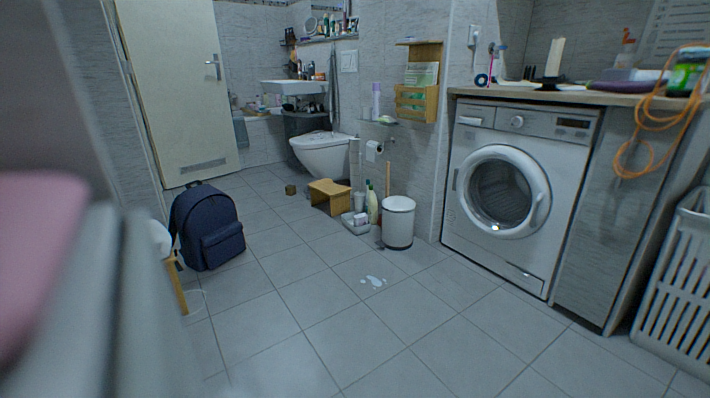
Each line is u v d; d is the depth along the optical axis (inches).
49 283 6.04
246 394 7.78
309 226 80.83
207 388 40.38
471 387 39.90
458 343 46.21
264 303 54.74
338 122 108.89
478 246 62.70
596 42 57.70
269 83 109.11
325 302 54.72
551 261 50.72
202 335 48.41
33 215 7.72
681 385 39.67
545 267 51.82
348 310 52.83
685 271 38.56
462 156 60.75
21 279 5.56
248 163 128.15
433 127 62.39
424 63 58.90
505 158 51.42
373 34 71.00
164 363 7.20
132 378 6.11
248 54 139.97
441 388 39.85
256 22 137.64
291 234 77.13
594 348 45.01
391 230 68.03
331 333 48.35
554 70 44.77
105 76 61.42
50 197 8.86
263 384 40.76
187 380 11.07
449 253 68.21
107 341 10.61
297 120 112.74
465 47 57.56
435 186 65.95
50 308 6.81
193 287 59.08
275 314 52.26
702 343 39.08
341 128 109.63
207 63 102.86
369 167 85.02
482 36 59.20
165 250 47.62
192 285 59.63
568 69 62.43
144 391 5.86
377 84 70.28
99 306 7.08
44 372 5.37
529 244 53.26
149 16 90.18
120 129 65.46
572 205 46.13
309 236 76.07
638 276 44.47
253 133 125.34
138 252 10.32
